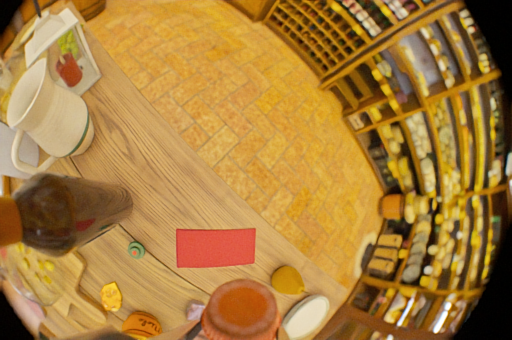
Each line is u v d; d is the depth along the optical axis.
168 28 1.114
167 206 0.278
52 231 0.053
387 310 0.850
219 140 1.136
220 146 1.132
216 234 0.299
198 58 1.177
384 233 1.719
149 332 0.157
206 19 1.279
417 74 0.777
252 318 0.088
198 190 0.304
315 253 1.293
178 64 1.106
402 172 1.491
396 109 1.128
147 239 0.252
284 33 1.494
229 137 1.167
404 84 1.140
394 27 0.670
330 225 1.404
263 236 0.336
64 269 0.145
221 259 0.293
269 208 1.193
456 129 0.778
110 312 0.177
